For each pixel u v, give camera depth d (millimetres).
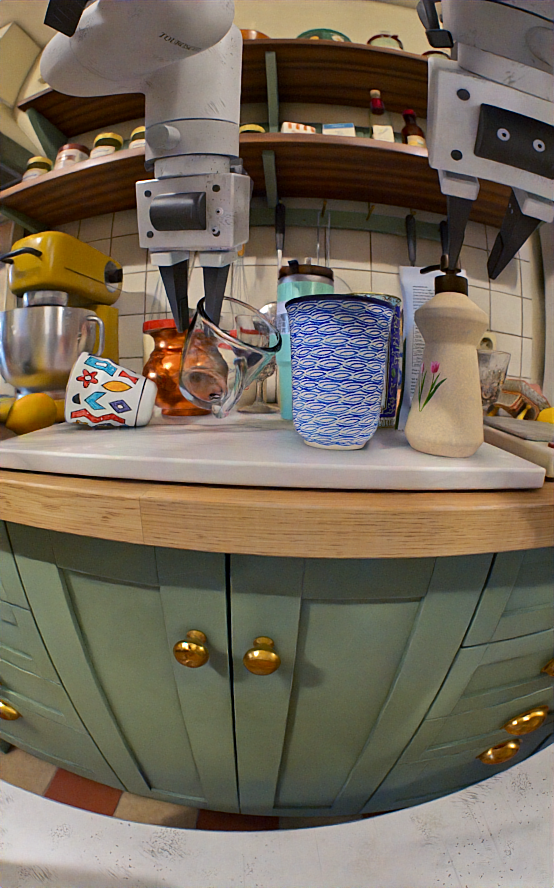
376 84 508
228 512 220
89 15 62
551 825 57
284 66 483
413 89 494
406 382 348
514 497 220
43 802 104
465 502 215
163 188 215
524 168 94
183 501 221
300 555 223
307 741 340
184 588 283
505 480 226
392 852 89
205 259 249
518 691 297
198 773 374
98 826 101
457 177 128
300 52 428
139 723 358
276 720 320
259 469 235
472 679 301
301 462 237
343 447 272
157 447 270
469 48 56
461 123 94
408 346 338
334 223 702
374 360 250
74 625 312
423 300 320
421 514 211
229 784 378
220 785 382
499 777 121
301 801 398
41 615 313
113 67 104
